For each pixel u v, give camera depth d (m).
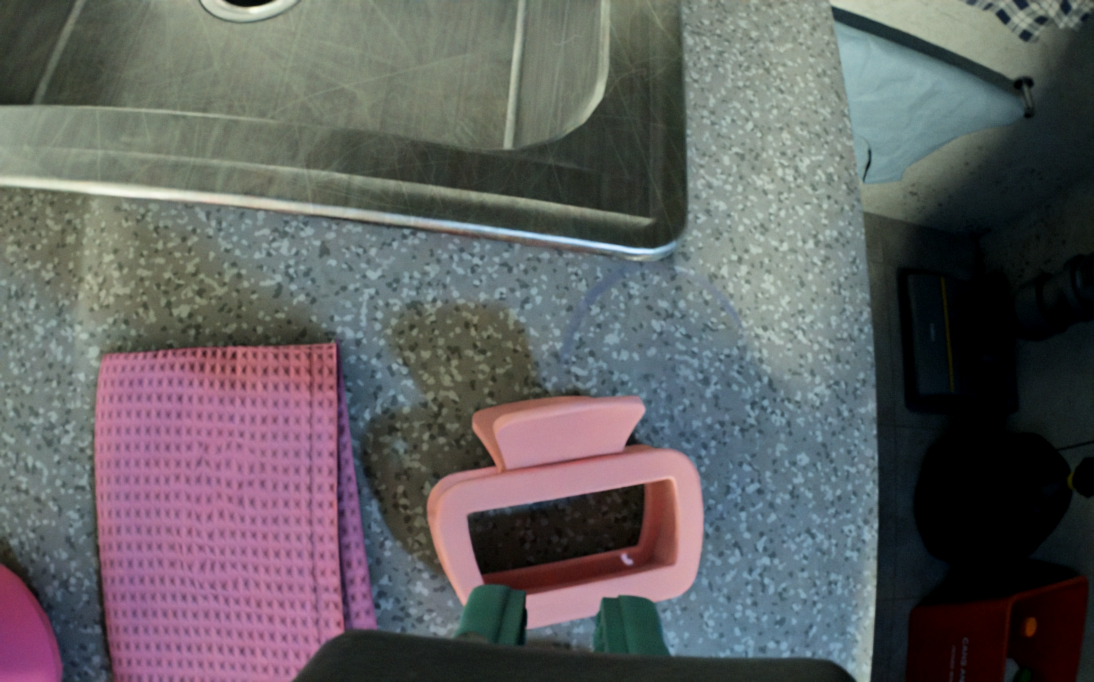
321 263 0.273
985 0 0.759
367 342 0.268
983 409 1.403
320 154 0.281
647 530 0.262
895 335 1.401
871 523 0.290
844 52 0.864
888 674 1.210
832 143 0.339
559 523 0.265
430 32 0.506
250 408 0.246
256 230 0.271
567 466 0.232
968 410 1.393
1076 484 0.964
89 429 0.238
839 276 0.319
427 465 0.261
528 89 0.475
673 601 0.266
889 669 1.213
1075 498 1.132
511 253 0.289
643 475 0.236
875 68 0.879
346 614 0.235
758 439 0.290
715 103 0.330
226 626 0.224
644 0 0.335
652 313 0.294
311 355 0.248
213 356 0.246
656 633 0.127
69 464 0.233
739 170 0.322
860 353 0.310
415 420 0.265
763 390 0.296
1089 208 1.166
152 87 0.453
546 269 0.290
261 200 0.271
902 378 1.379
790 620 0.272
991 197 1.333
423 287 0.278
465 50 0.508
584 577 0.257
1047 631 1.087
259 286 0.265
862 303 0.318
